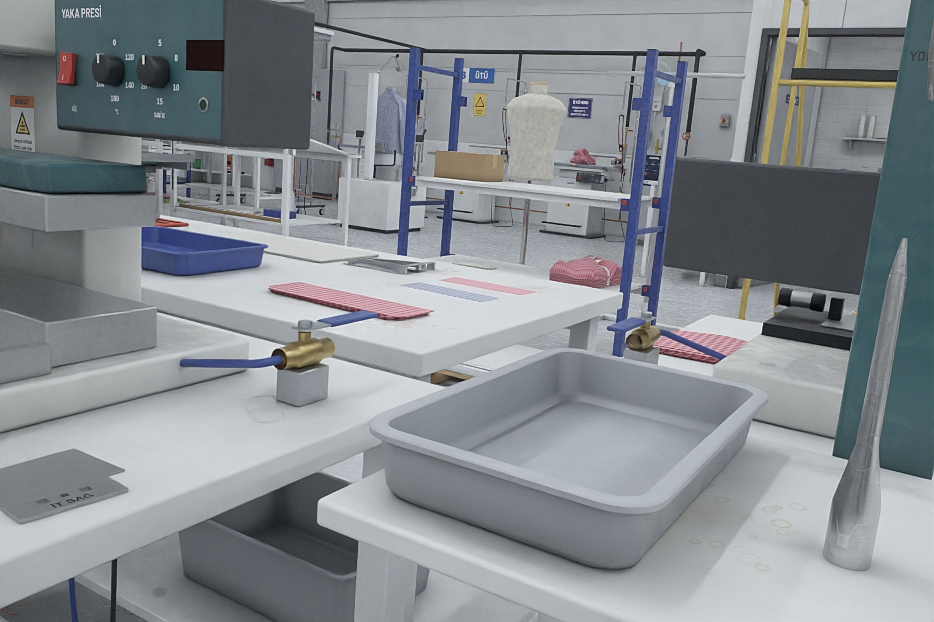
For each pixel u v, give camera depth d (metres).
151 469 0.591
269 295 1.238
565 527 0.376
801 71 3.912
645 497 0.363
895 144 0.513
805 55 4.391
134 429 0.665
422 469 0.415
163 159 6.402
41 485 0.549
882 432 0.537
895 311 0.378
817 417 0.843
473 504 0.402
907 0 6.121
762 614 0.351
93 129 0.743
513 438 0.524
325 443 0.684
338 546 1.621
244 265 1.442
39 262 0.893
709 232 0.878
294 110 0.714
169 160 6.450
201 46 0.656
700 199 0.879
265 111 0.686
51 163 0.670
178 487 0.566
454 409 0.495
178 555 1.559
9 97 0.884
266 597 1.369
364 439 0.730
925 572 0.400
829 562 0.402
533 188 3.952
